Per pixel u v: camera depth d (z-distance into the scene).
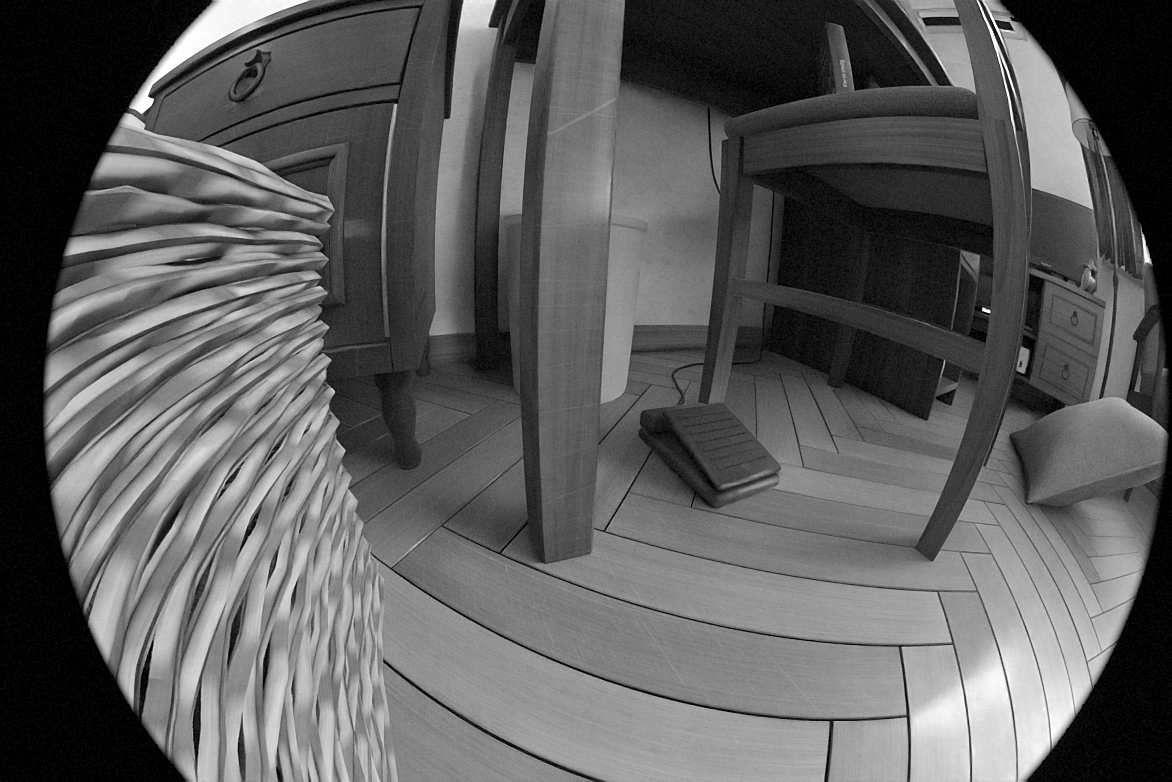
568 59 0.121
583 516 0.233
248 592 0.053
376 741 0.084
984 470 0.350
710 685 0.154
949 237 0.373
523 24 0.391
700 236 0.786
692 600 0.215
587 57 0.124
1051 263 0.496
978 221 0.303
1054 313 0.484
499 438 0.409
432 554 0.234
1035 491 0.233
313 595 0.093
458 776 0.092
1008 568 0.169
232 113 0.099
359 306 0.241
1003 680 0.073
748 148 0.369
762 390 0.625
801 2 0.231
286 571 0.075
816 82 0.475
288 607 0.071
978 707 0.070
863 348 0.672
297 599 0.079
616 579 0.232
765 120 0.322
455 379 0.587
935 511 0.218
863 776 0.073
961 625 0.141
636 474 0.359
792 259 0.819
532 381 0.187
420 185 0.257
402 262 0.243
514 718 0.131
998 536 0.215
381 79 0.165
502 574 0.227
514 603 0.205
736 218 0.419
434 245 0.539
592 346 0.190
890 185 0.363
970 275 0.473
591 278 0.176
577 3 0.104
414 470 0.331
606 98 0.138
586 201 0.159
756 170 0.370
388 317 0.254
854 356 0.698
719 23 0.363
